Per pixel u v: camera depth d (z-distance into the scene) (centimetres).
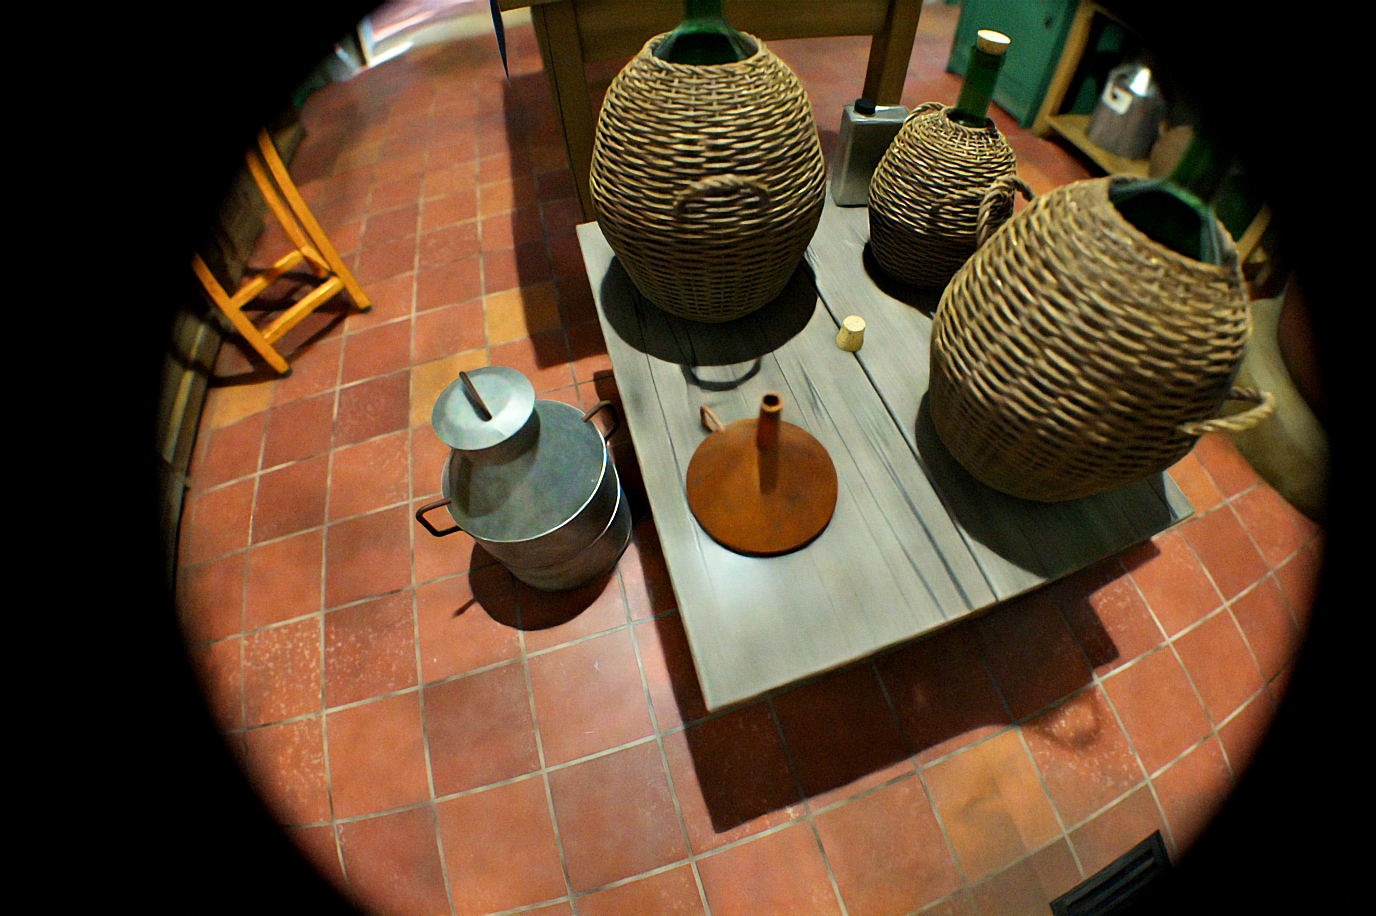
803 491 57.9
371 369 123.7
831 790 81.0
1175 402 41.1
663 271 65.3
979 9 191.1
